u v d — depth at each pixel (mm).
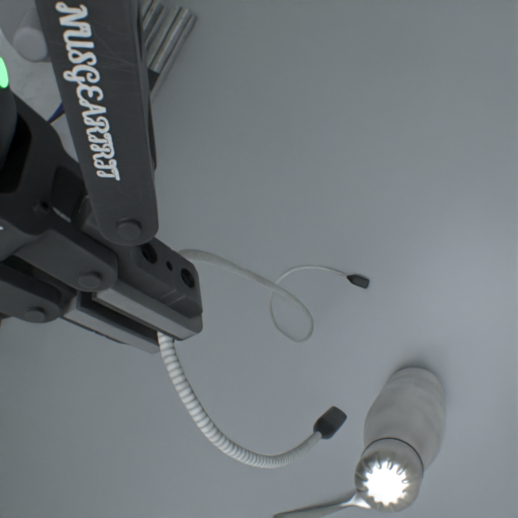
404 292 504
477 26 487
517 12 469
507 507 434
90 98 61
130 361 667
